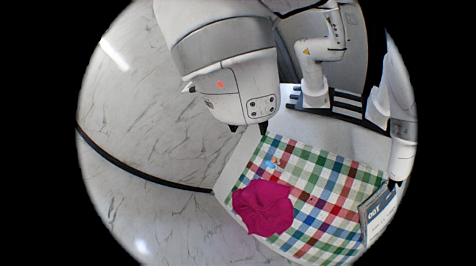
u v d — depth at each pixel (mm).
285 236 238
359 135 252
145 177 258
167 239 108
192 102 368
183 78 56
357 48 332
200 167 459
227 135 530
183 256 83
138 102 219
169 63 258
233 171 521
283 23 586
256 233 295
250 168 476
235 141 578
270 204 324
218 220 321
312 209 251
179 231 164
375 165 160
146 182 248
